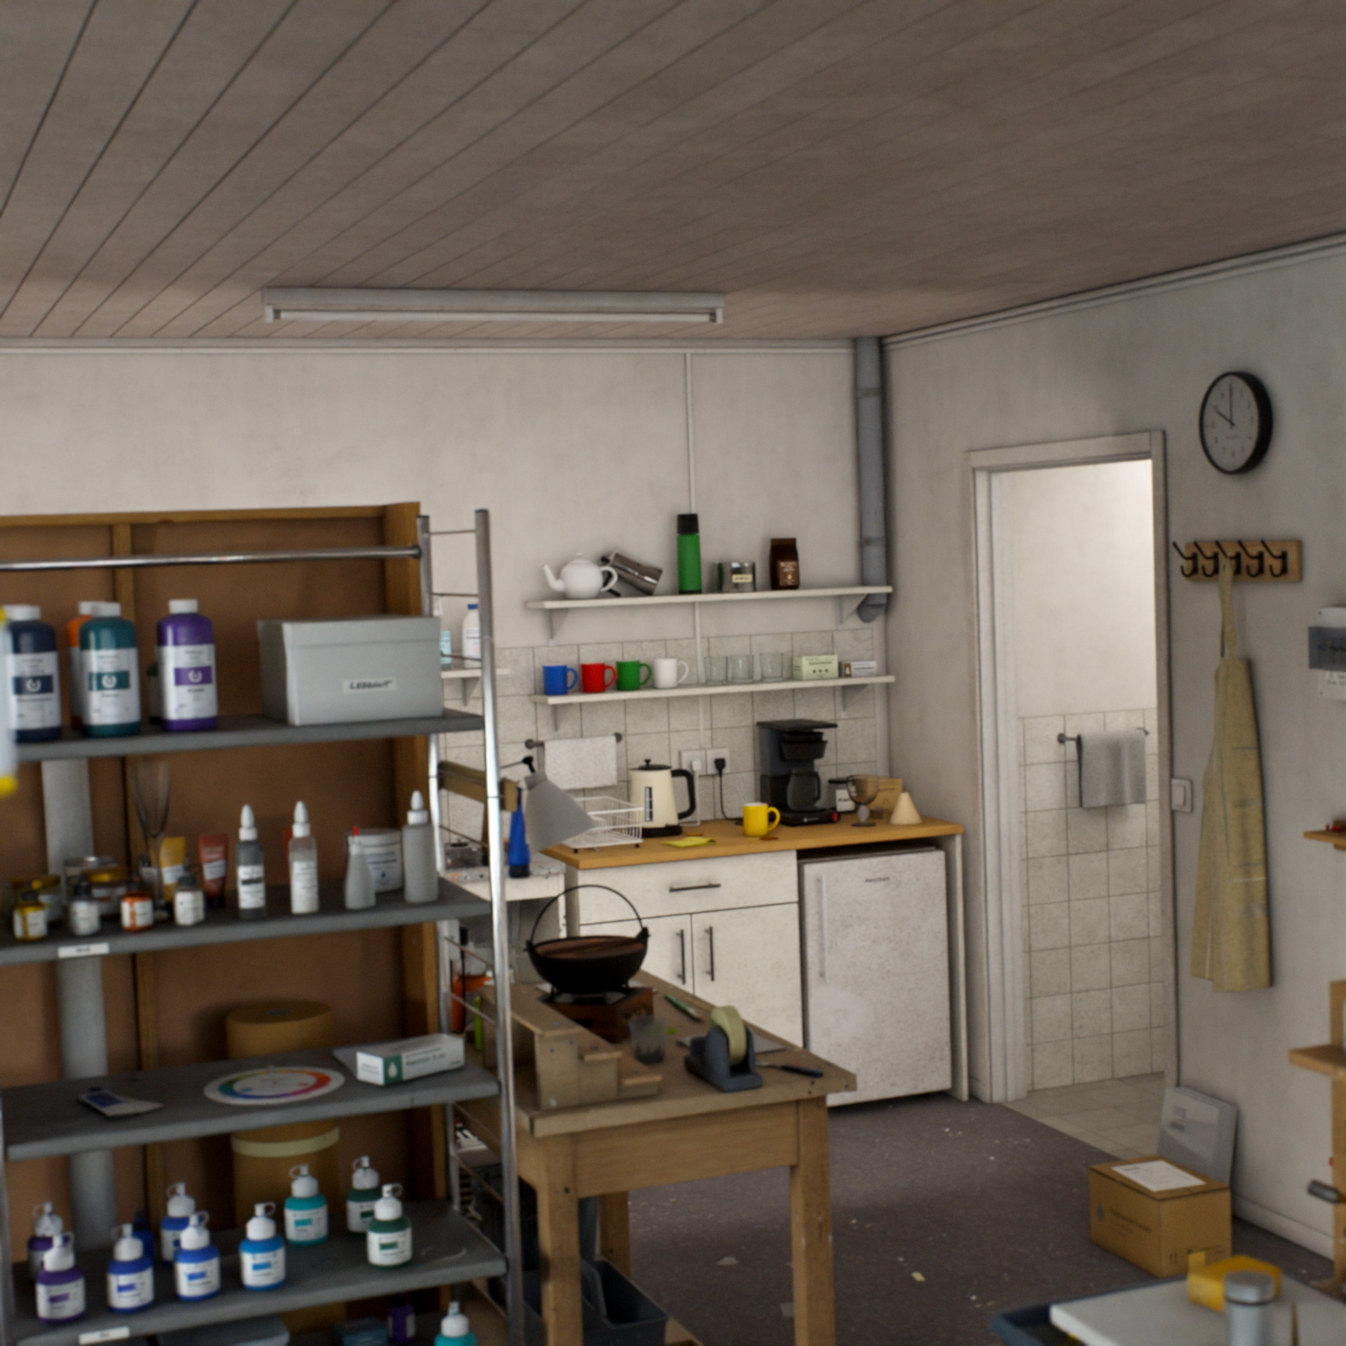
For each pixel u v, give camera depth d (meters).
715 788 7.017
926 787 7.015
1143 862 6.968
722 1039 3.619
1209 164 3.929
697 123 3.374
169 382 6.305
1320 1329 2.342
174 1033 3.942
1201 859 5.458
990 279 5.588
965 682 6.730
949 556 6.780
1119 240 4.926
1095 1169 5.334
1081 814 6.871
